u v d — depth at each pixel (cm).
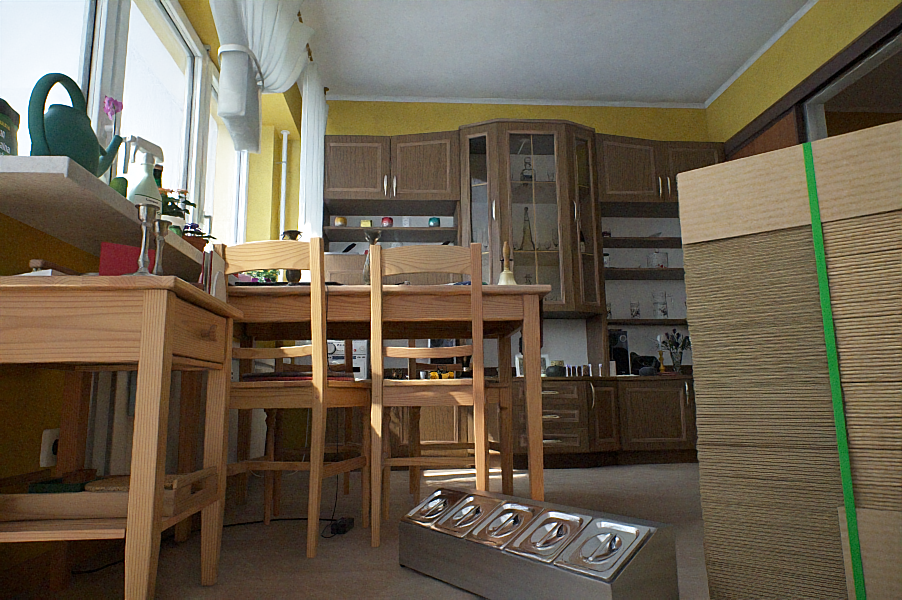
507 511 132.9
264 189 390.9
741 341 109.7
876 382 96.4
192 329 120.8
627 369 387.4
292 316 190.5
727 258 113.4
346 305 192.0
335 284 203.3
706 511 110.0
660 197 394.2
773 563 102.2
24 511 107.6
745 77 397.0
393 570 144.7
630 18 344.6
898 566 91.2
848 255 101.1
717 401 110.9
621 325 414.8
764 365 106.9
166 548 169.5
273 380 174.9
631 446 351.4
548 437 336.0
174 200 172.0
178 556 160.6
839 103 450.3
